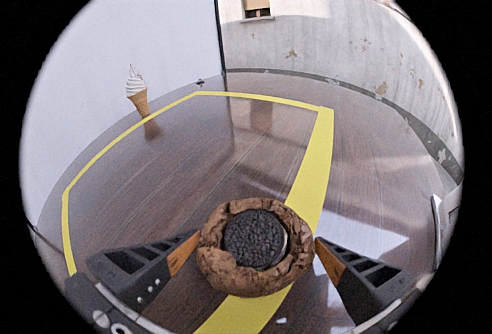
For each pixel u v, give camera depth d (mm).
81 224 100
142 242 102
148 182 162
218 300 69
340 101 350
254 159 178
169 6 308
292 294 67
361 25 874
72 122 226
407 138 196
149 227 115
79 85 196
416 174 112
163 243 66
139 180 165
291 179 149
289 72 2487
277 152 184
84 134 298
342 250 61
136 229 112
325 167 157
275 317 54
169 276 52
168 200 140
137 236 106
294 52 2131
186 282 79
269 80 553
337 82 2050
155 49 426
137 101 335
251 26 2076
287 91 405
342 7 805
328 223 106
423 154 141
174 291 71
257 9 1756
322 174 149
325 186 137
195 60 655
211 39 656
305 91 411
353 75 1751
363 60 1401
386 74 1217
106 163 208
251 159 178
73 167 227
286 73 2538
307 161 167
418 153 148
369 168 146
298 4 1248
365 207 108
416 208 75
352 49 1399
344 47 1476
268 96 364
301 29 1681
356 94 459
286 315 54
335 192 129
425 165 116
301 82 531
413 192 93
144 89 328
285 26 1782
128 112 464
